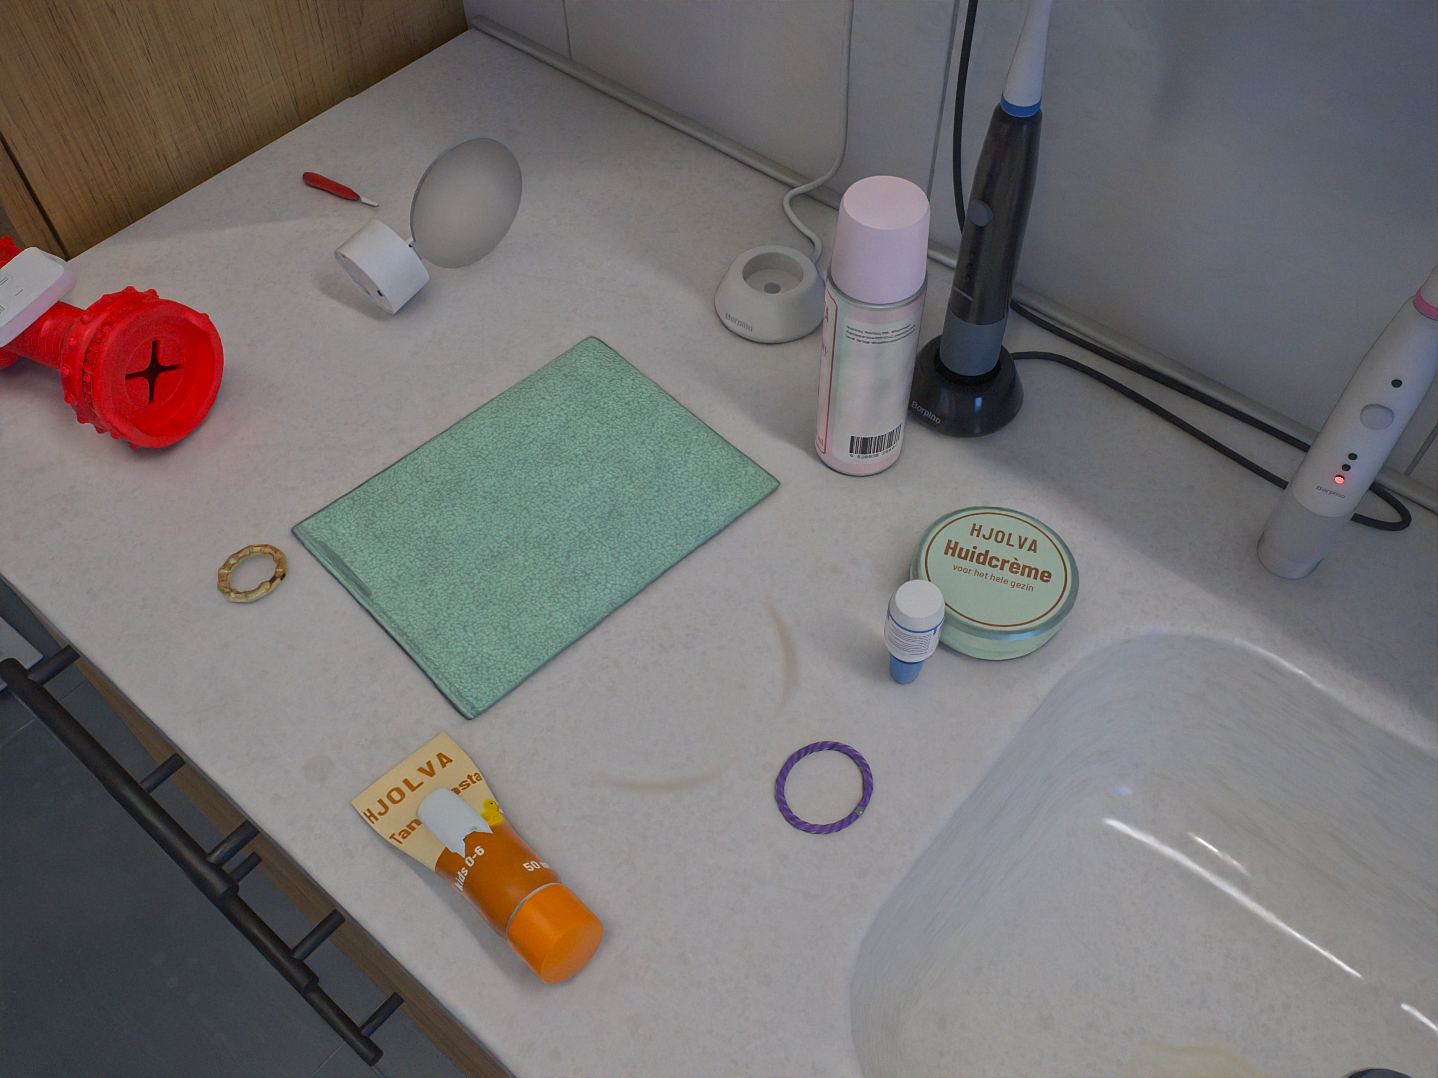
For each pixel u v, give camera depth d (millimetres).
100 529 633
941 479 645
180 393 665
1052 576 576
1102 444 658
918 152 714
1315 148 558
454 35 923
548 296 734
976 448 658
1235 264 623
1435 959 590
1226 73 563
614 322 719
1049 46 614
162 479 652
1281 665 577
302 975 706
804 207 780
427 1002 719
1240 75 560
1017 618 562
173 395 660
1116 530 624
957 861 562
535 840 529
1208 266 634
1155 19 569
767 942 501
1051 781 619
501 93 858
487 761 551
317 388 691
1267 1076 576
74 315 645
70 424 677
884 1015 540
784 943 501
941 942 581
